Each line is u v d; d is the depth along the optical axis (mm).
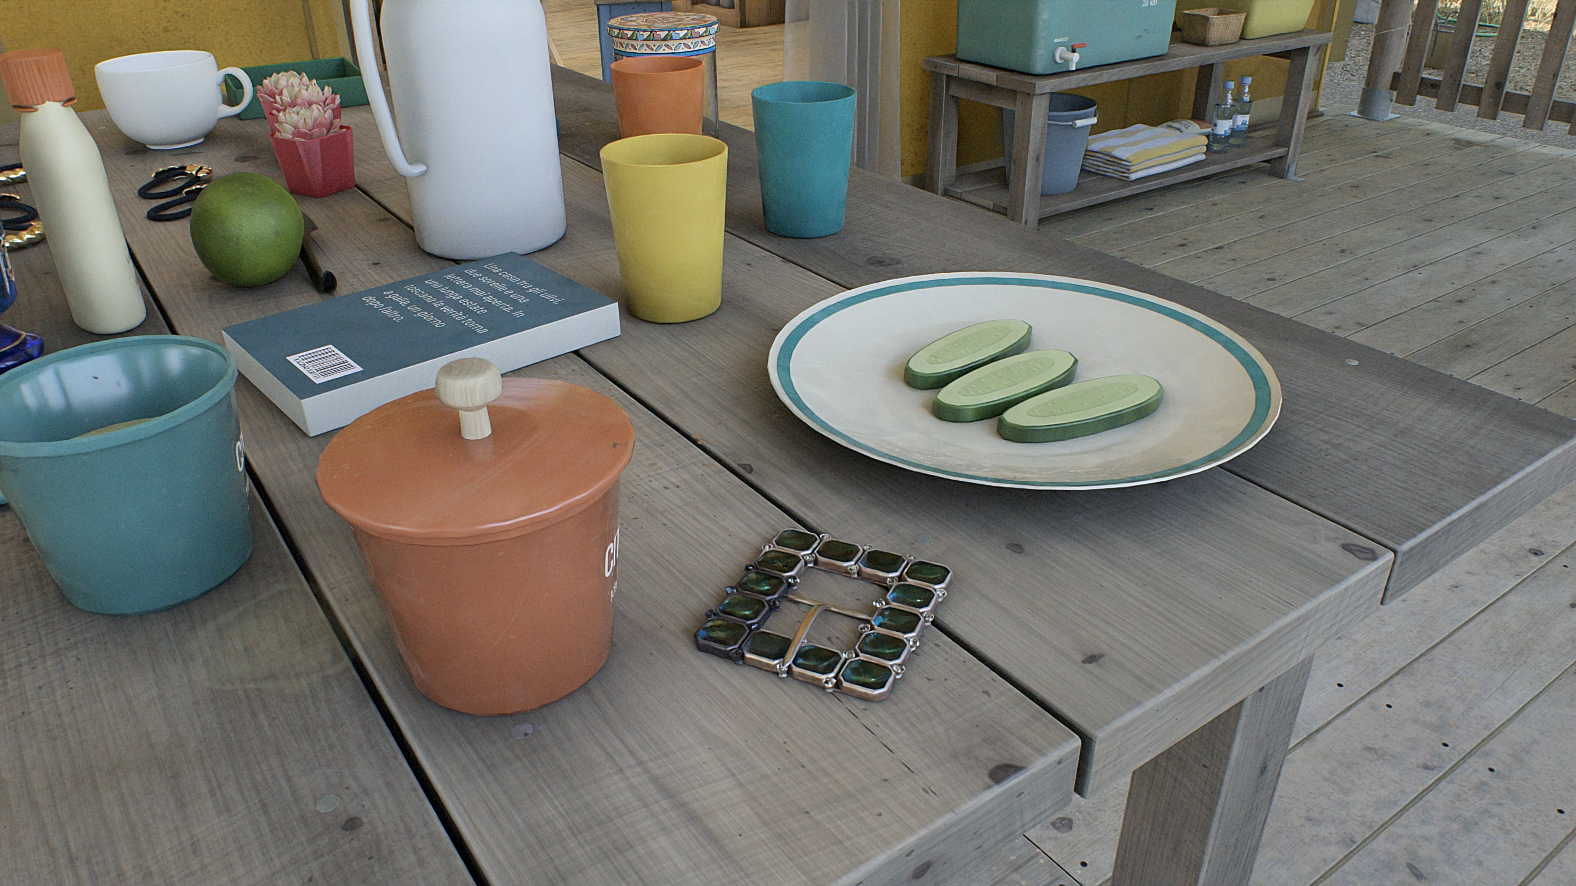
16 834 344
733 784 361
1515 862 1240
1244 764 691
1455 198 3419
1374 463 534
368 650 422
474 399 359
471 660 371
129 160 1065
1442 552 501
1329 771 1367
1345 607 460
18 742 380
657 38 991
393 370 587
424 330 633
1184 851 735
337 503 346
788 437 564
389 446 371
